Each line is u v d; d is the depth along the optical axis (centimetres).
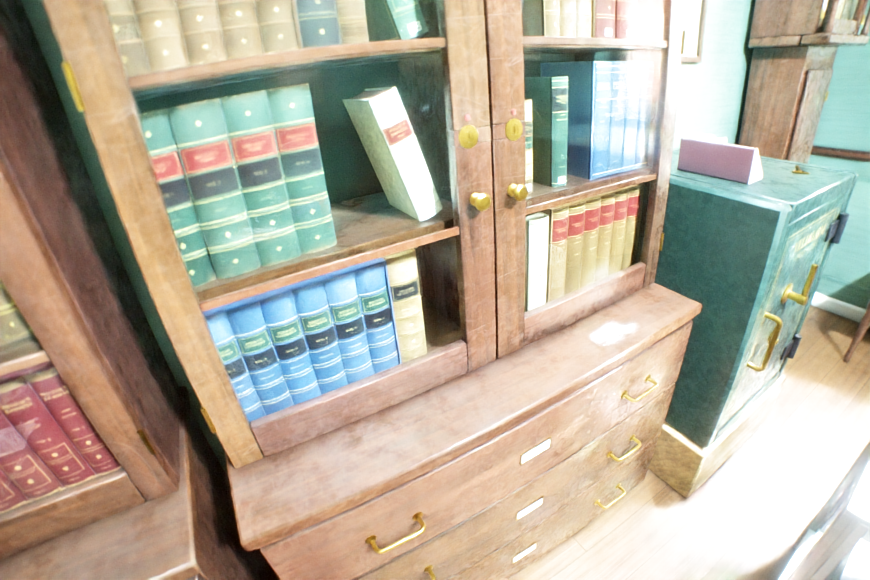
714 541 116.0
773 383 141.5
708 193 100.4
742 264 97.3
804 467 133.1
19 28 49.4
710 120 155.4
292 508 59.4
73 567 50.5
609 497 119.5
